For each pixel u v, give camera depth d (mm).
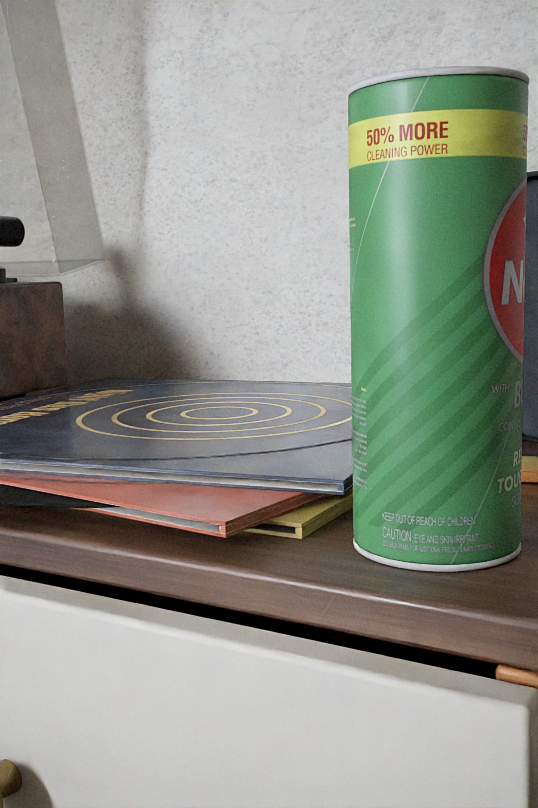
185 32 799
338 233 752
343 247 751
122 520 417
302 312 780
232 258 808
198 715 340
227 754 335
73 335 918
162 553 367
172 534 393
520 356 339
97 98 858
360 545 357
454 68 308
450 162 312
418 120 312
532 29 652
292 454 452
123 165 854
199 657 335
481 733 282
